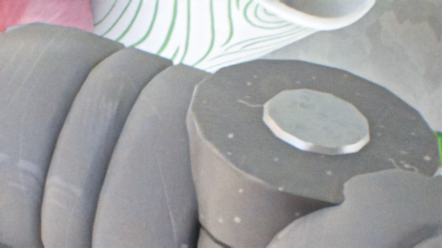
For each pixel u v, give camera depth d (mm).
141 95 82
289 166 75
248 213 75
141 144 80
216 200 77
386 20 503
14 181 83
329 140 77
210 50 332
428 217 71
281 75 85
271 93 83
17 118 82
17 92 82
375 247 69
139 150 80
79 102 82
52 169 82
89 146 80
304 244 72
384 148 79
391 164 77
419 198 73
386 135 80
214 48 330
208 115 79
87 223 82
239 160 75
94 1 354
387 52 497
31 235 86
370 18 496
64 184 81
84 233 83
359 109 83
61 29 89
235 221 76
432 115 503
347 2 333
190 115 79
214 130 77
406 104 84
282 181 73
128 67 84
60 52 84
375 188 73
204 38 326
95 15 355
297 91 83
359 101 84
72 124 81
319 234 72
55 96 82
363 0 324
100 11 352
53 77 83
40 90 82
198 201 79
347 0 334
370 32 494
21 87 83
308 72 86
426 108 502
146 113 81
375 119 82
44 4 296
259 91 83
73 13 306
